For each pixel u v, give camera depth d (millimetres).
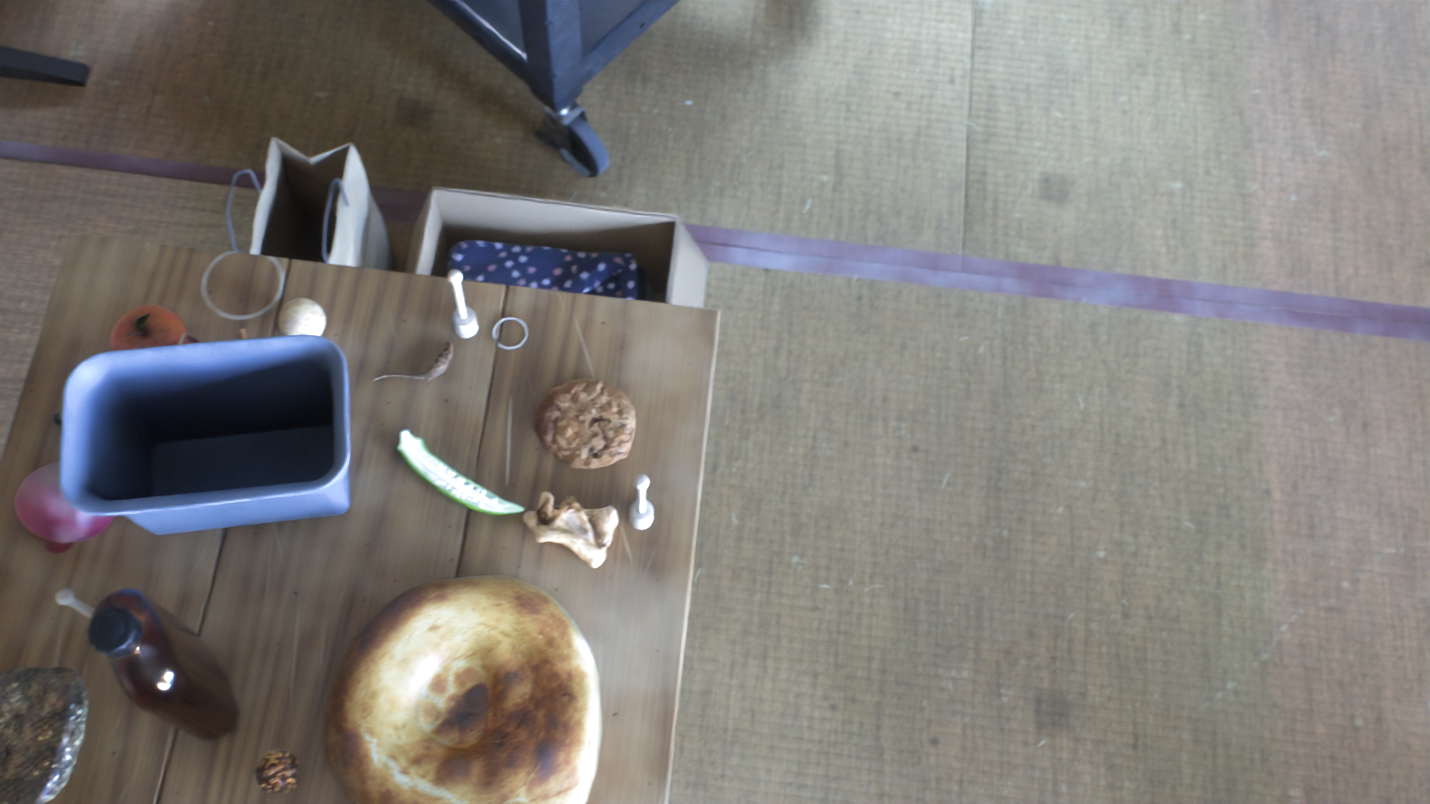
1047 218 2177
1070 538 1987
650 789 1151
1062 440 2041
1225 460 2043
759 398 2041
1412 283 2168
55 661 1164
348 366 1274
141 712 1153
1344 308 2145
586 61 2002
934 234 2157
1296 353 2113
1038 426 2047
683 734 1858
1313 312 2145
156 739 1146
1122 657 1928
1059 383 2074
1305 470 2044
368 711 1118
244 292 1295
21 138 2130
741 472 1997
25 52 2146
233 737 1150
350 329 1288
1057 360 2088
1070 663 1921
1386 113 2282
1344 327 2133
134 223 2089
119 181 2113
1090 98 2263
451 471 1234
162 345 1217
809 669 1899
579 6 2042
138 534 1207
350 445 1246
